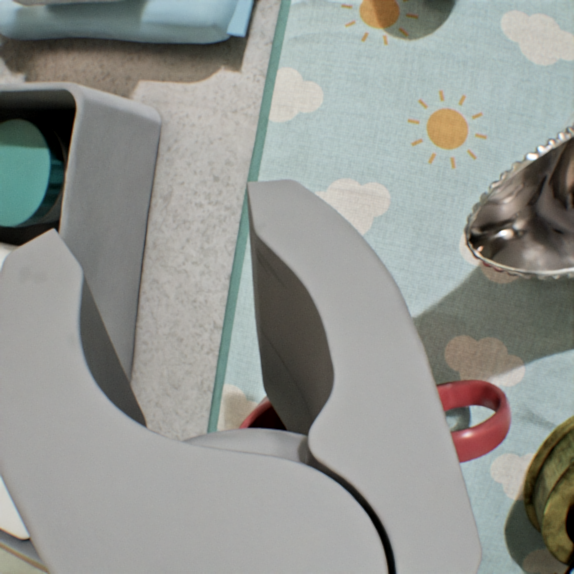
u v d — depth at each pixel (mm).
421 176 279
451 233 280
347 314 104
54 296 112
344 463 86
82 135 260
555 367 274
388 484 83
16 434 88
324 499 82
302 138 292
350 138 285
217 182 342
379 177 285
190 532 78
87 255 291
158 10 288
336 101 284
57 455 85
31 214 318
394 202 285
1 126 316
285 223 127
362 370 96
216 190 343
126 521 79
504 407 223
